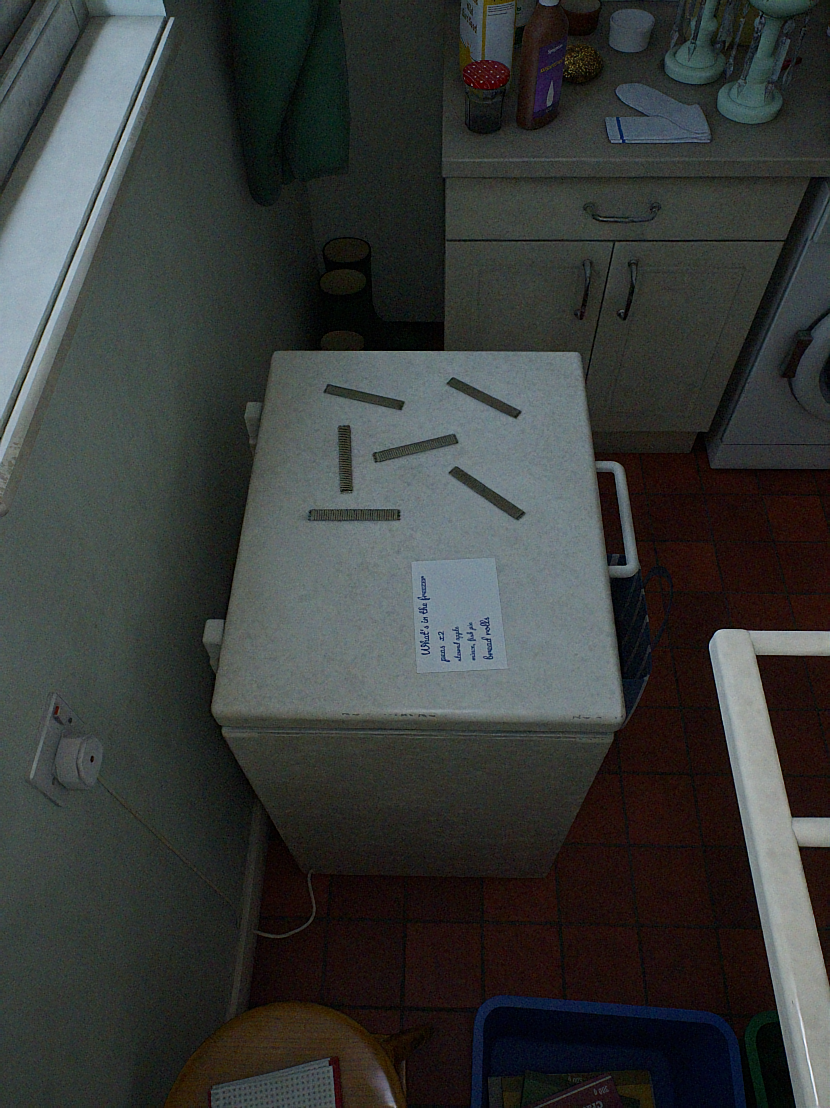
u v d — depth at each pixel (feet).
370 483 3.807
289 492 3.785
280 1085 3.137
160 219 3.535
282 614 3.433
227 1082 3.171
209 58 4.242
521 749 3.445
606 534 7.013
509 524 3.669
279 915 5.389
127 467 3.192
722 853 5.563
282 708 3.207
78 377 2.755
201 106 4.112
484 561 3.561
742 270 5.610
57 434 2.609
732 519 7.080
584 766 3.591
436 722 3.211
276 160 4.803
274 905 5.423
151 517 3.461
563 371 4.188
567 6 5.760
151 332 3.439
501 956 5.236
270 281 5.786
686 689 6.222
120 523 3.127
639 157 4.878
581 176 4.970
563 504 3.725
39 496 2.496
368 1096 3.139
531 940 5.285
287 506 3.741
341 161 4.862
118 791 3.134
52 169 2.944
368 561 3.571
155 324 3.486
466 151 4.937
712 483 7.298
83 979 2.840
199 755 4.186
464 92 5.306
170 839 3.747
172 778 3.766
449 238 5.462
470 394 4.096
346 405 4.079
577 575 3.517
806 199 5.430
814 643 1.159
